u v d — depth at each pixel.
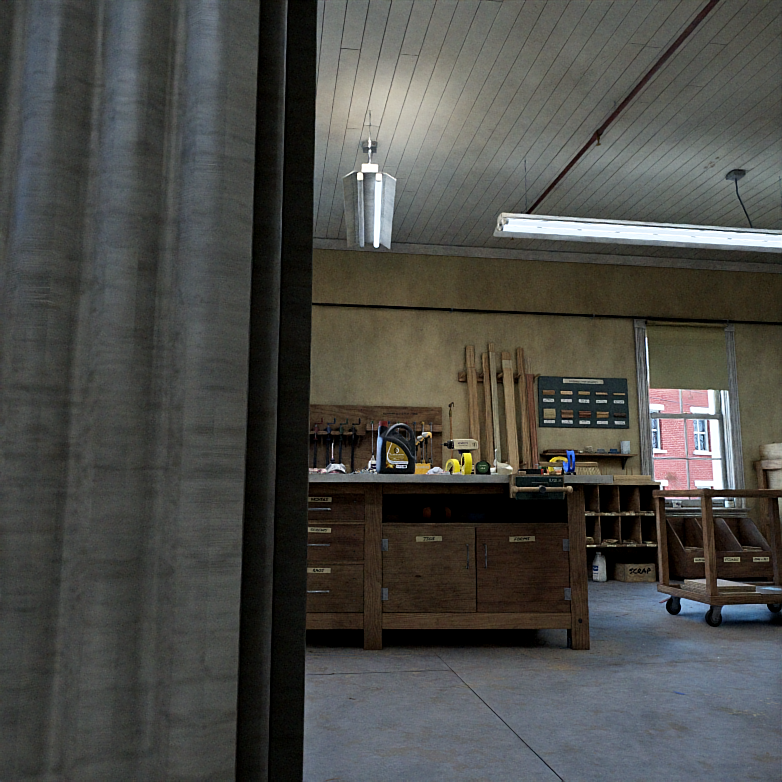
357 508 3.636
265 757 0.200
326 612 3.565
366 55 4.032
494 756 2.090
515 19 3.724
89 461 0.188
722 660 3.338
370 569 3.592
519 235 5.286
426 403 6.847
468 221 6.448
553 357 7.108
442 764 2.026
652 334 7.263
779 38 3.872
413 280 7.008
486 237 6.843
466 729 2.333
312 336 6.777
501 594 3.591
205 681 0.183
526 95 4.428
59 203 0.195
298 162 0.278
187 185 0.203
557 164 5.340
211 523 0.189
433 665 3.223
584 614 3.586
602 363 7.176
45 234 0.193
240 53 0.211
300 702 0.250
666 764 2.030
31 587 0.180
